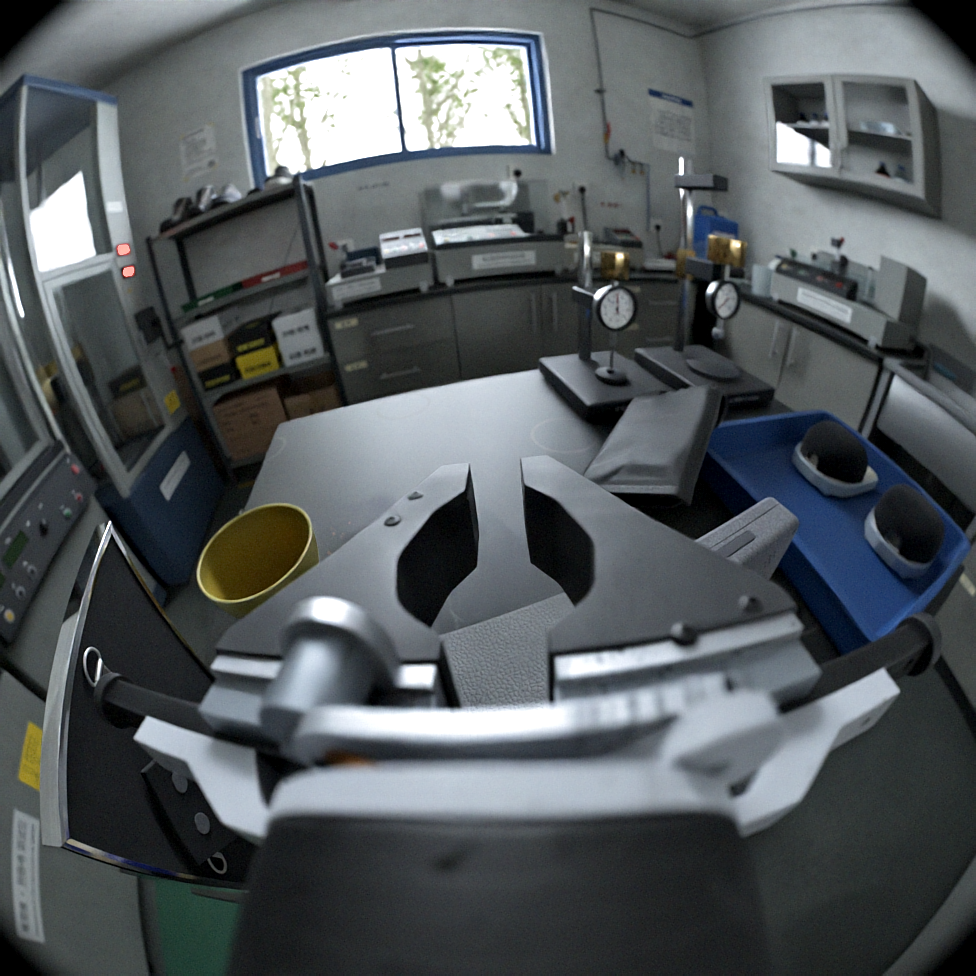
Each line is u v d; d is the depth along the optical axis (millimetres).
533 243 1395
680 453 304
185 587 1348
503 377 615
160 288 1207
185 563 1350
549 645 53
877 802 454
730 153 1431
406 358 1541
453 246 1344
